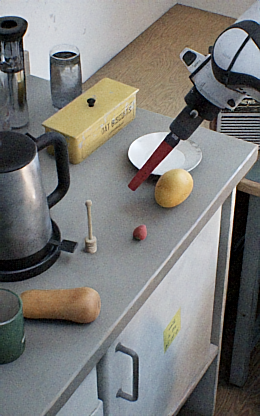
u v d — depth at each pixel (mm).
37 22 2051
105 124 1816
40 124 1900
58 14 2120
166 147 1442
